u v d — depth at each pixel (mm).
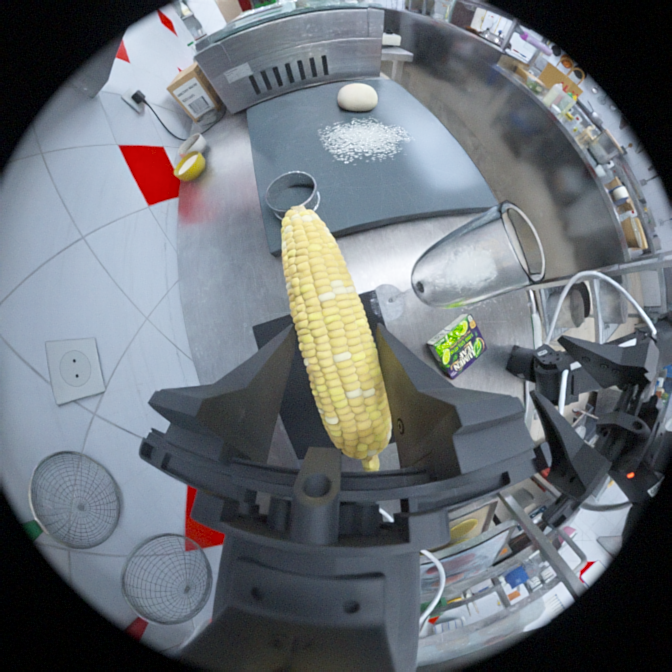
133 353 212
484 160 807
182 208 320
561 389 113
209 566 126
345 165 252
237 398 59
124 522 71
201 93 202
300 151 259
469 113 596
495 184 852
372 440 97
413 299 276
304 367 295
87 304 132
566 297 611
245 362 79
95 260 143
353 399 96
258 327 301
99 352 147
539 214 610
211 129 307
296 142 259
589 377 92
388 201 249
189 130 342
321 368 100
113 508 66
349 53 145
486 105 418
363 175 250
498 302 256
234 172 301
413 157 237
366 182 250
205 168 310
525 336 250
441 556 189
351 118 243
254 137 268
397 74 341
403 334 280
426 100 836
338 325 96
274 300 300
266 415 81
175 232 349
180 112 262
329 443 296
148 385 227
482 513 284
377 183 249
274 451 314
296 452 304
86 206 101
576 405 867
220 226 308
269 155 266
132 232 218
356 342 98
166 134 243
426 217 262
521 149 452
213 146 307
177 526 143
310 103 249
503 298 254
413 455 60
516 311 251
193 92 184
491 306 259
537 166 426
